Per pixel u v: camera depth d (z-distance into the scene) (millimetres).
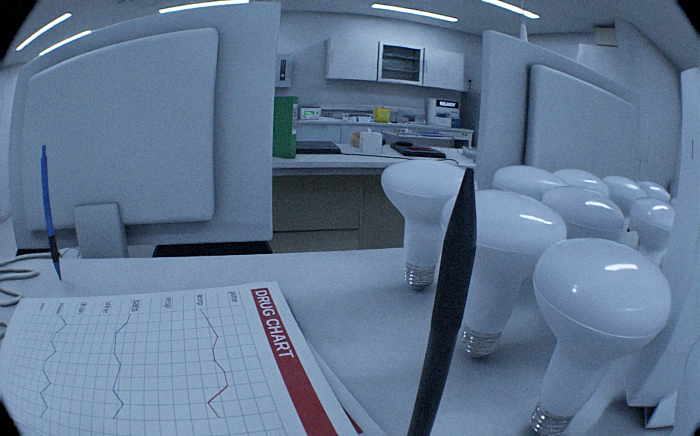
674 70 2593
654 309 98
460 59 5281
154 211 419
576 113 522
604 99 532
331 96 5358
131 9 3126
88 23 2919
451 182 270
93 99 344
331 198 2233
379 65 5044
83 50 335
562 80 495
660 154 2836
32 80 285
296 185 2155
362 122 4988
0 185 2948
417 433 129
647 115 1984
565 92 503
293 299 306
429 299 317
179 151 405
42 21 1680
